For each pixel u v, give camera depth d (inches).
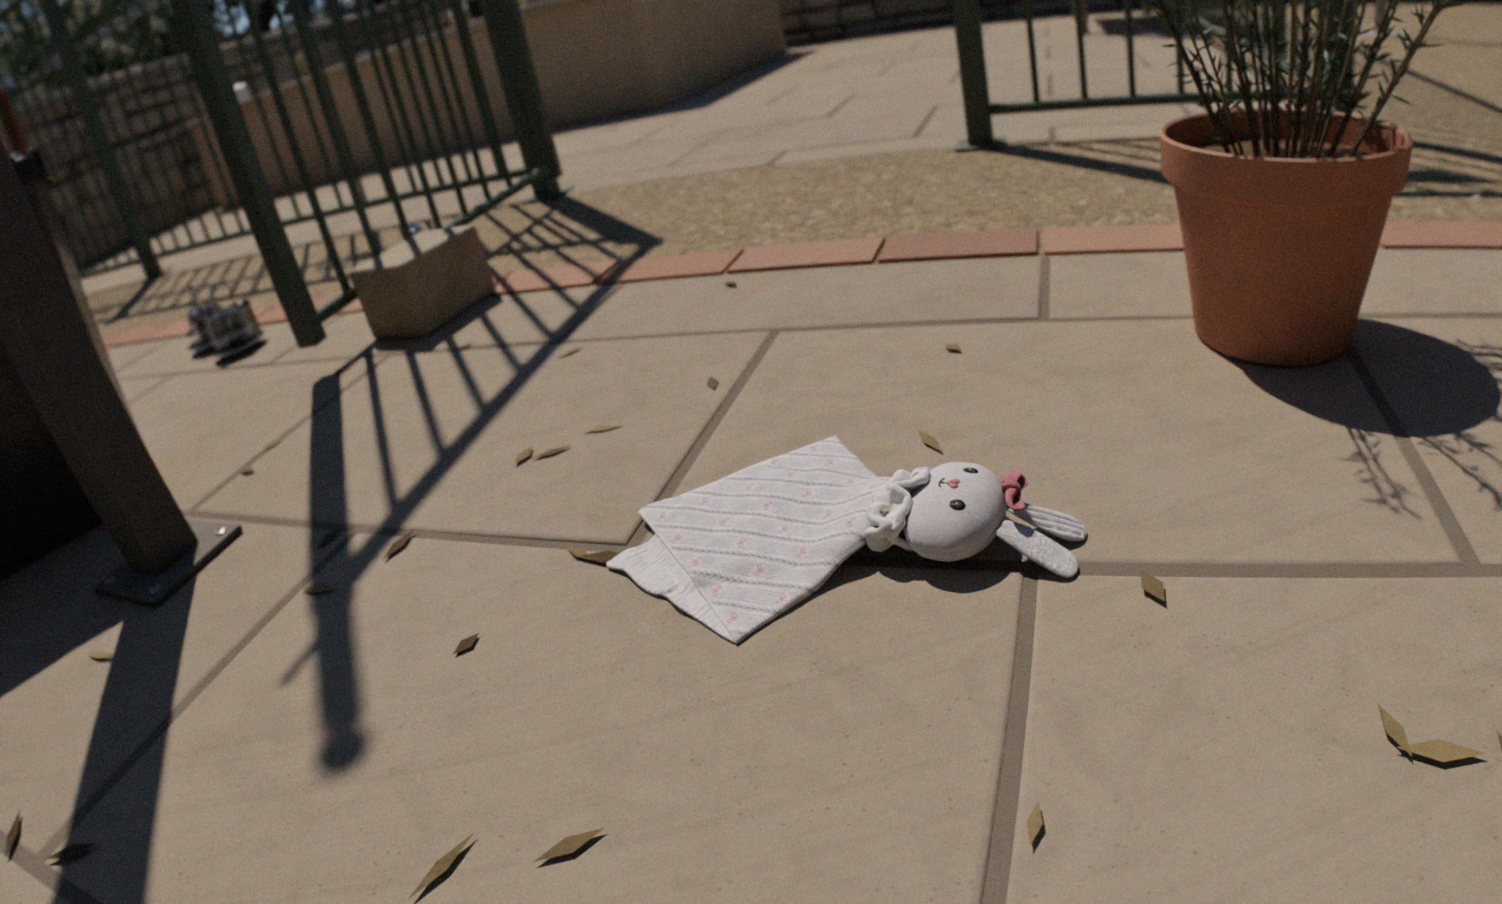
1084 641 19.08
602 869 16.15
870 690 19.16
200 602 27.81
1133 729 16.58
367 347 49.60
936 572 22.27
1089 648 18.85
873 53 143.42
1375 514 20.17
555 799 17.96
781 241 50.90
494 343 44.94
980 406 29.38
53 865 17.59
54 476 33.45
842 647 20.57
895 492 22.66
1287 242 24.60
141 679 24.28
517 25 68.16
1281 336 26.78
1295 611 18.14
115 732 22.09
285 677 23.28
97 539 34.29
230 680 23.55
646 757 18.64
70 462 27.37
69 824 18.89
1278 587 18.94
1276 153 25.86
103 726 22.41
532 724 20.14
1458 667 15.36
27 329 24.17
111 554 32.63
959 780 16.47
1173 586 19.91
